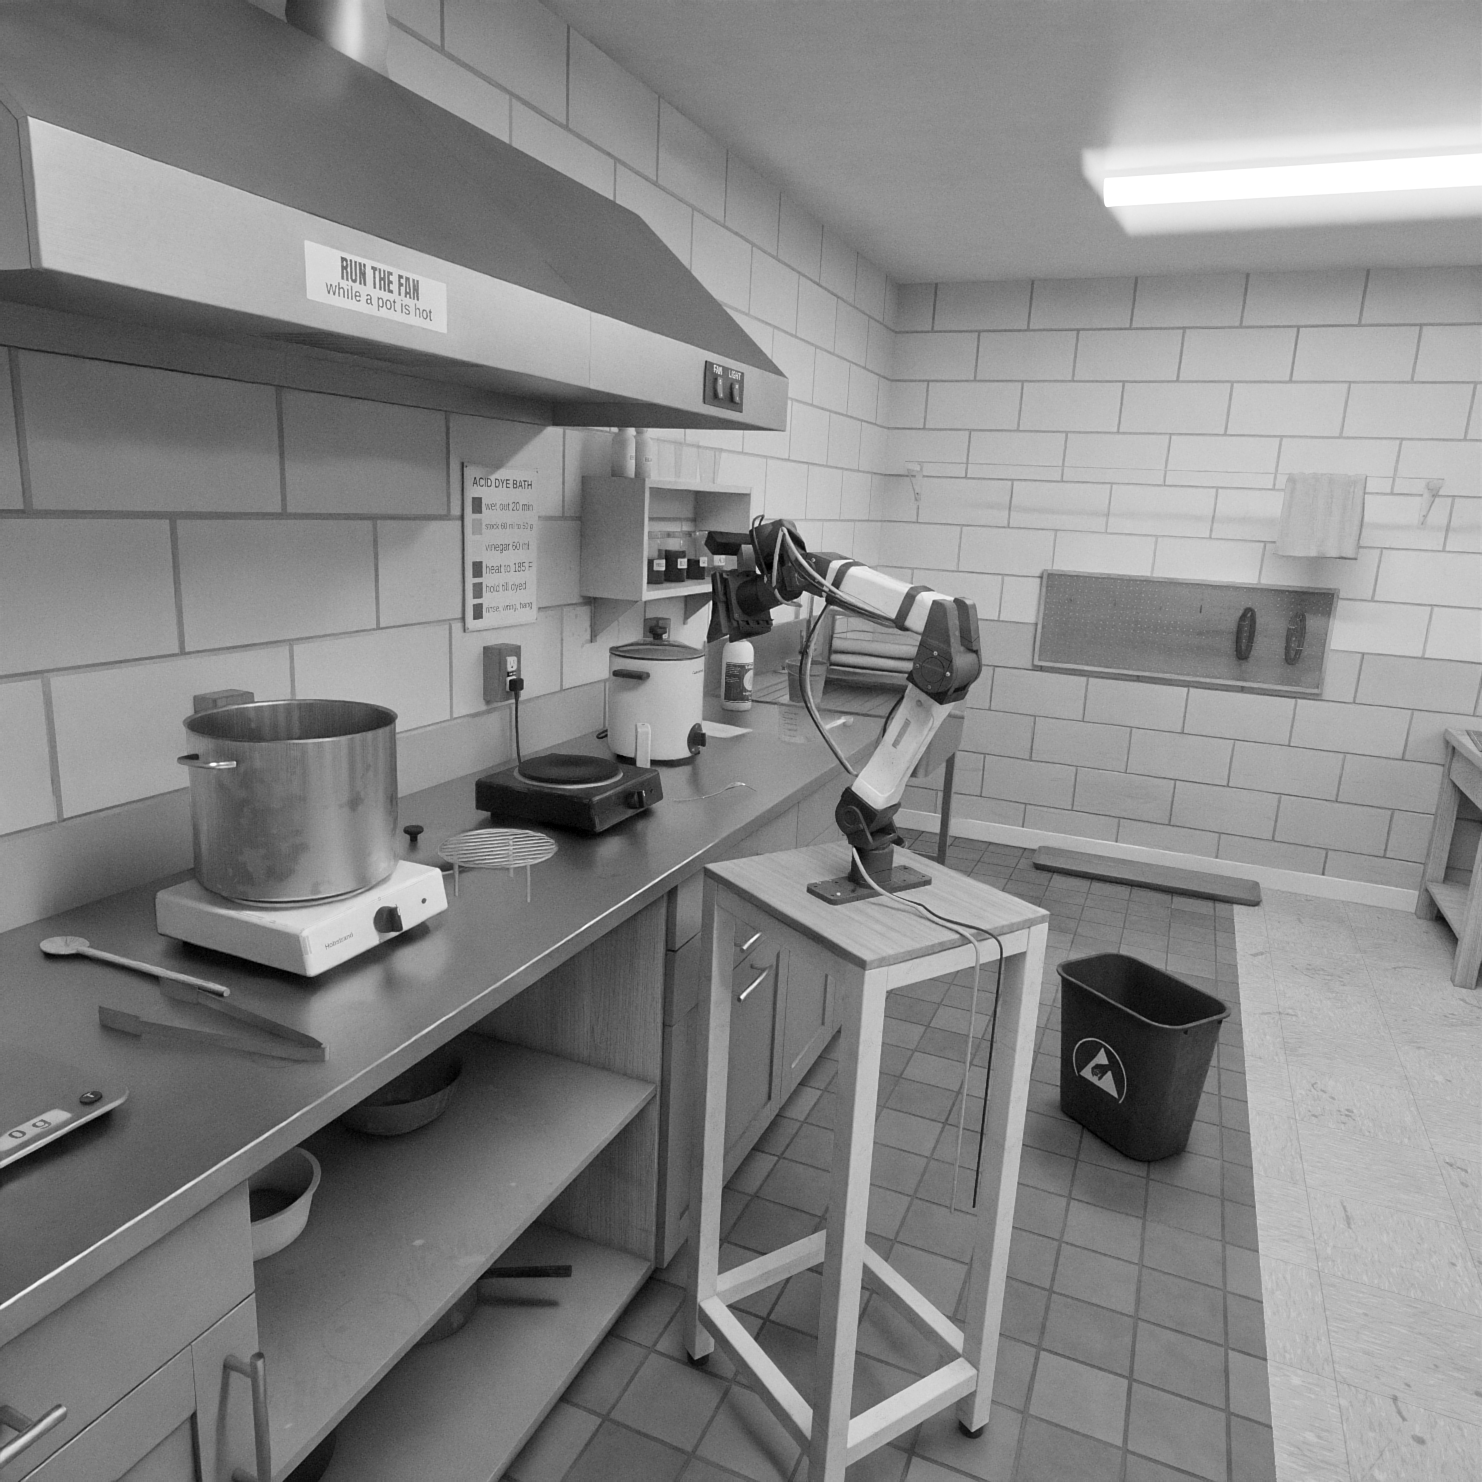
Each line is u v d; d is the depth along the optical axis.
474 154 1.538
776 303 3.373
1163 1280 2.104
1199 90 2.363
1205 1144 2.572
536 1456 1.653
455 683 2.134
